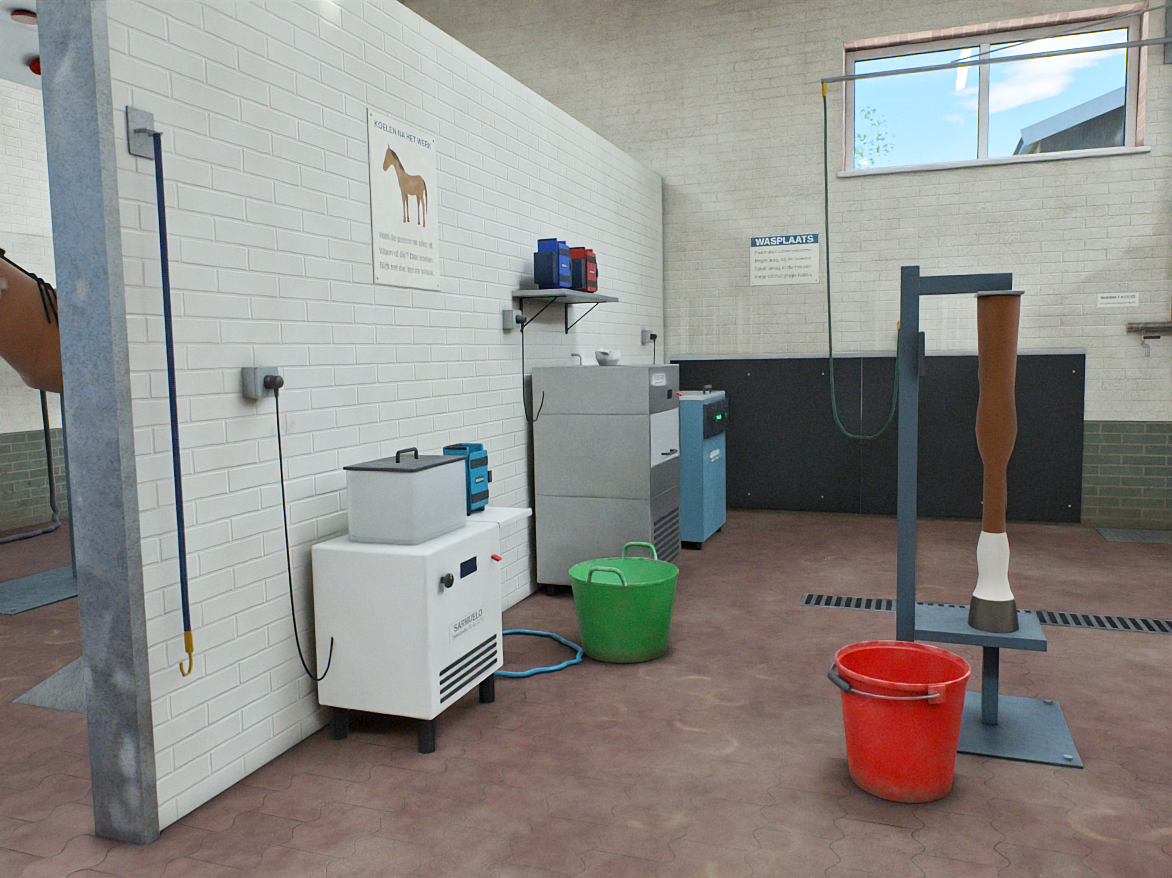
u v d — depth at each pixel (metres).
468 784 2.205
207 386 2.122
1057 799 2.079
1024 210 5.130
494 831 1.985
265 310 2.307
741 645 3.204
